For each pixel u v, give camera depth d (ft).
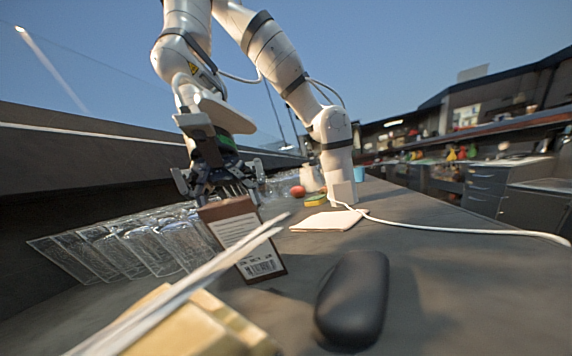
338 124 1.672
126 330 0.427
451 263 0.780
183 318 0.408
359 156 15.485
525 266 0.676
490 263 0.730
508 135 6.321
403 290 0.693
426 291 0.665
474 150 7.106
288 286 0.875
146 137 1.989
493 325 0.502
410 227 1.186
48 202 1.481
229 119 0.946
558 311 0.500
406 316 0.586
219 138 0.955
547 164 4.163
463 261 0.776
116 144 1.214
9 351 0.862
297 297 0.786
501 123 5.145
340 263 0.757
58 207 1.528
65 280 1.483
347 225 1.410
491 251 0.798
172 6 0.996
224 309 0.536
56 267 1.452
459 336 0.494
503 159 5.268
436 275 0.731
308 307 0.716
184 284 0.474
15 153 0.817
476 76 23.550
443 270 0.750
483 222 1.056
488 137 7.118
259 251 0.866
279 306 0.757
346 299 0.551
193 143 0.940
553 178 4.202
